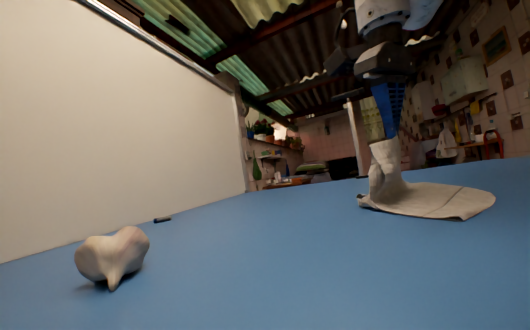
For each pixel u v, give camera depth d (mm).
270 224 329
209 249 248
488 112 1896
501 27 1505
